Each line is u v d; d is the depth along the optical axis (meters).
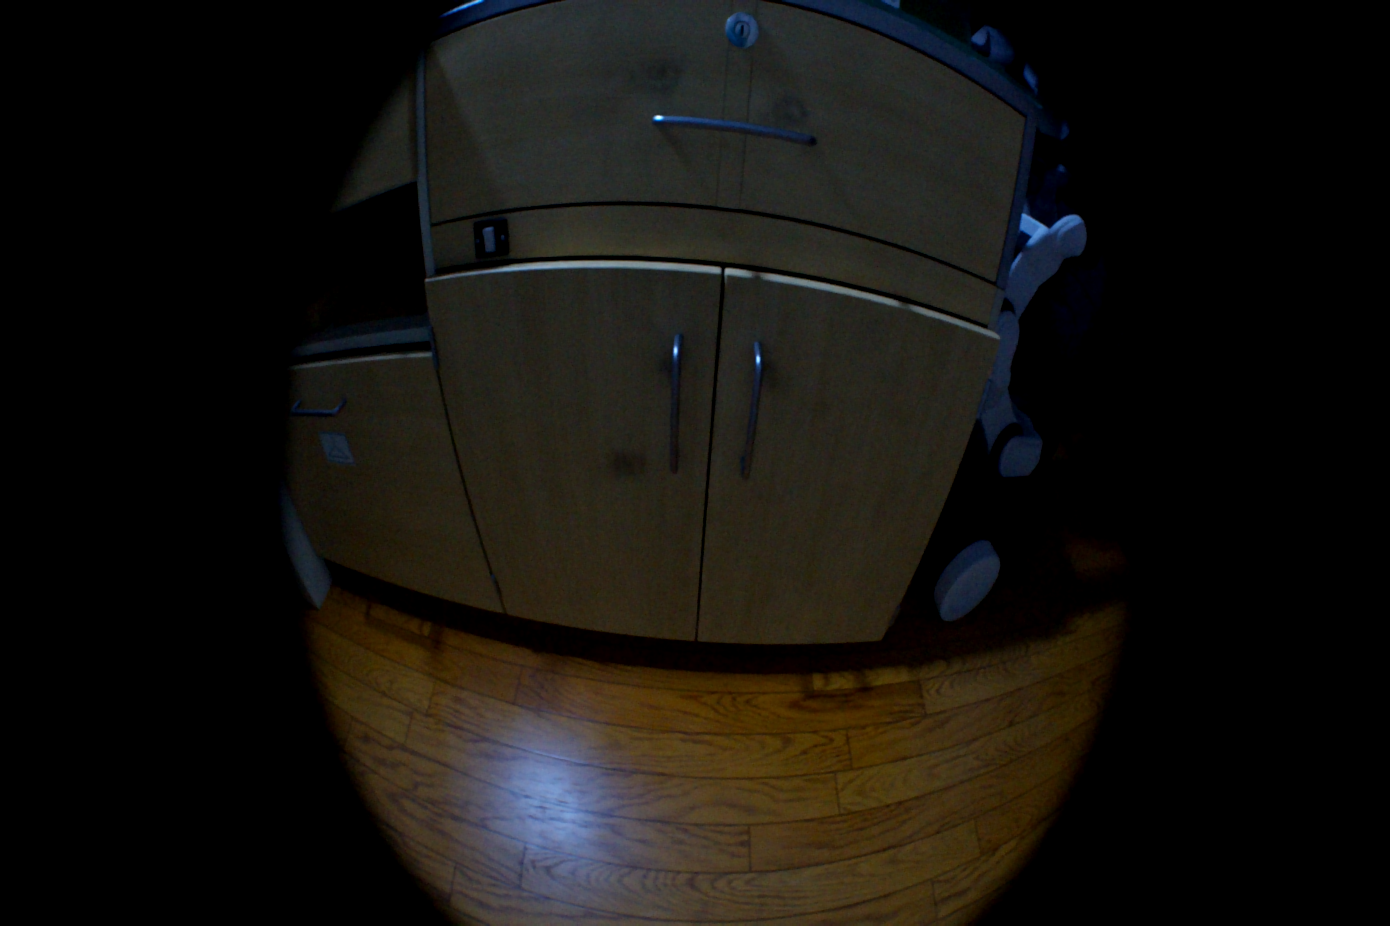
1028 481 1.046
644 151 0.373
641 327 0.455
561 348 0.464
